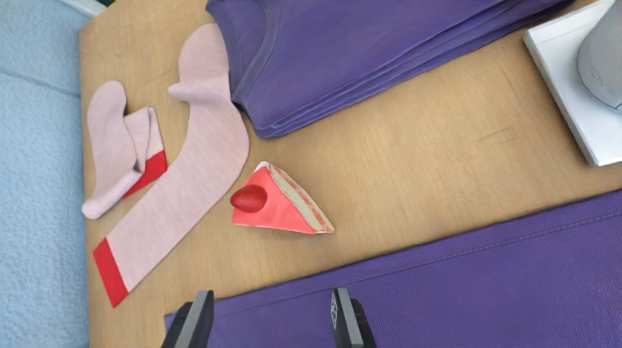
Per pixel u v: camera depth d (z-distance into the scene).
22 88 0.428
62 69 0.493
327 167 0.299
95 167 0.449
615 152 0.203
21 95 0.423
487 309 0.222
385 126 0.283
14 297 0.340
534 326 0.209
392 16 0.262
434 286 0.238
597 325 0.197
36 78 0.450
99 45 0.508
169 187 0.377
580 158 0.220
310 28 0.297
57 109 0.461
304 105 0.279
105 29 0.510
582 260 0.206
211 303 0.144
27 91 0.432
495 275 0.224
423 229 0.253
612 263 0.199
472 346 0.221
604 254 0.202
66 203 0.424
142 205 0.391
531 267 0.216
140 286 0.369
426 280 0.241
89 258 0.416
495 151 0.243
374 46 0.261
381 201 0.272
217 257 0.332
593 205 0.208
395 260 0.252
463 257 0.234
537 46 0.234
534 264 0.215
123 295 0.374
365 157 0.285
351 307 0.140
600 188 0.213
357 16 0.278
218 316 0.311
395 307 0.247
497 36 0.254
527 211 0.227
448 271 0.236
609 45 0.180
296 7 0.307
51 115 0.450
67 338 0.370
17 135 0.401
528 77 0.243
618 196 0.203
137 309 0.364
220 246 0.333
